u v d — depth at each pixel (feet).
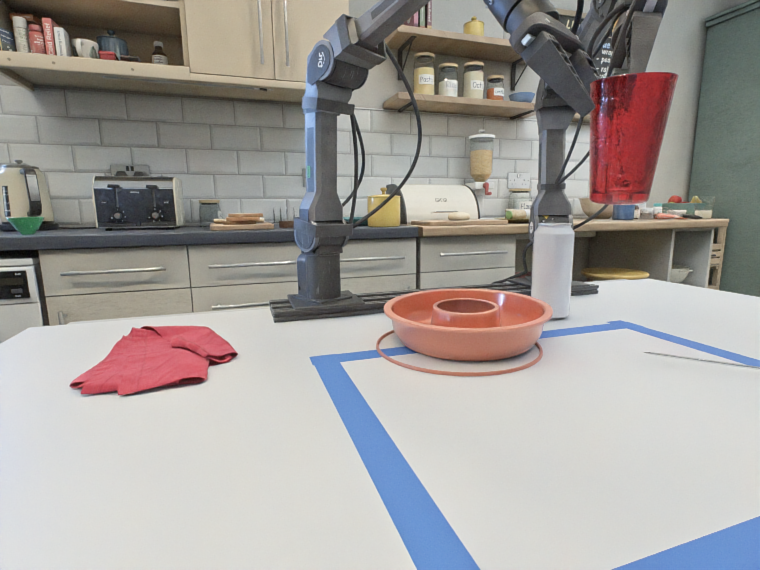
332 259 2.592
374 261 5.384
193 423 1.311
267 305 5.042
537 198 3.132
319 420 1.322
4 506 0.949
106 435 1.245
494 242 5.980
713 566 0.773
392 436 1.225
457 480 1.025
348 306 2.557
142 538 0.852
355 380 1.628
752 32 8.147
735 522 0.880
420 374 1.681
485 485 1.005
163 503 0.954
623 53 1.805
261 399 1.472
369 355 1.902
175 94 6.084
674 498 0.954
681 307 2.749
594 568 0.772
